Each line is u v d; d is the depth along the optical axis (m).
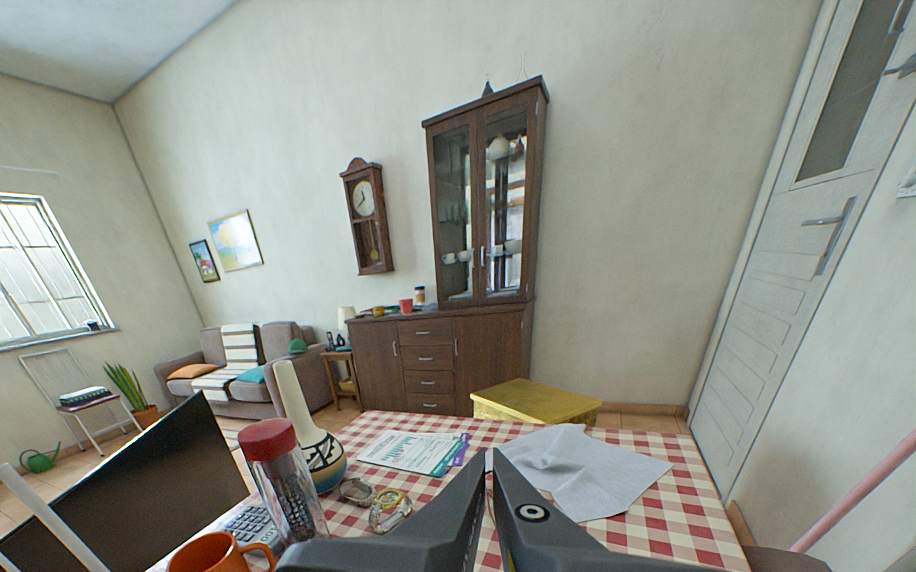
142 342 3.569
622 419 2.324
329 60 2.159
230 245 3.275
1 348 2.694
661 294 1.984
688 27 1.485
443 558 0.064
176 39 2.469
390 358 2.580
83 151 2.979
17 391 2.824
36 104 2.705
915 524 0.675
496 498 0.105
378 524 0.545
